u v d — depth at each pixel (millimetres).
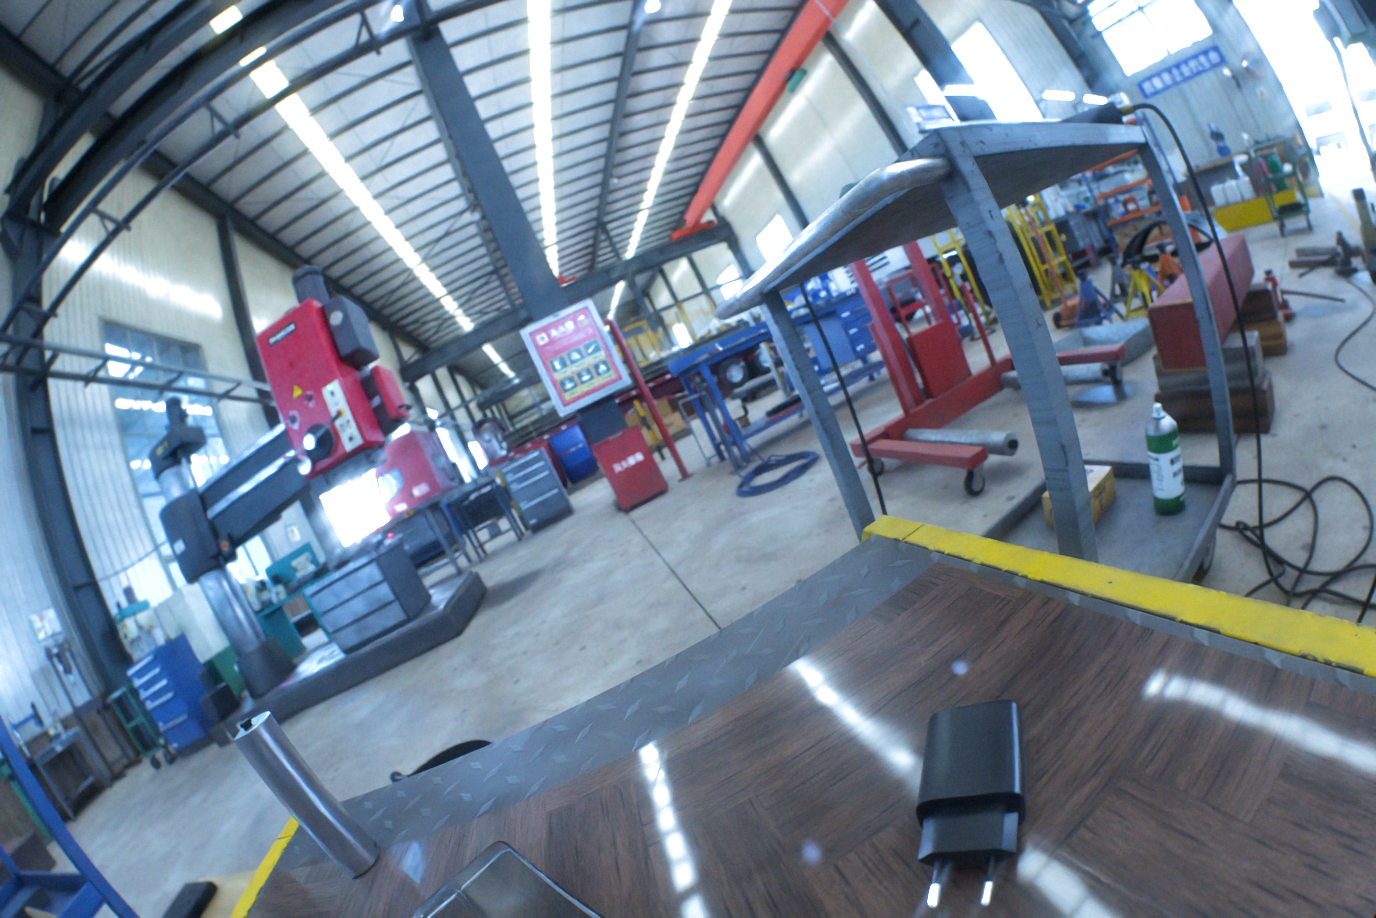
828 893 133
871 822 157
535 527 5389
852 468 728
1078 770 120
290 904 182
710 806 207
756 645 341
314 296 2567
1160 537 531
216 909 518
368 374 2860
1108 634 166
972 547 311
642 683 360
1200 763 80
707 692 311
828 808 175
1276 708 65
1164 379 923
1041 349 306
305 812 207
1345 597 207
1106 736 123
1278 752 53
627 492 3933
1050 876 90
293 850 252
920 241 7763
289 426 2417
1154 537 542
